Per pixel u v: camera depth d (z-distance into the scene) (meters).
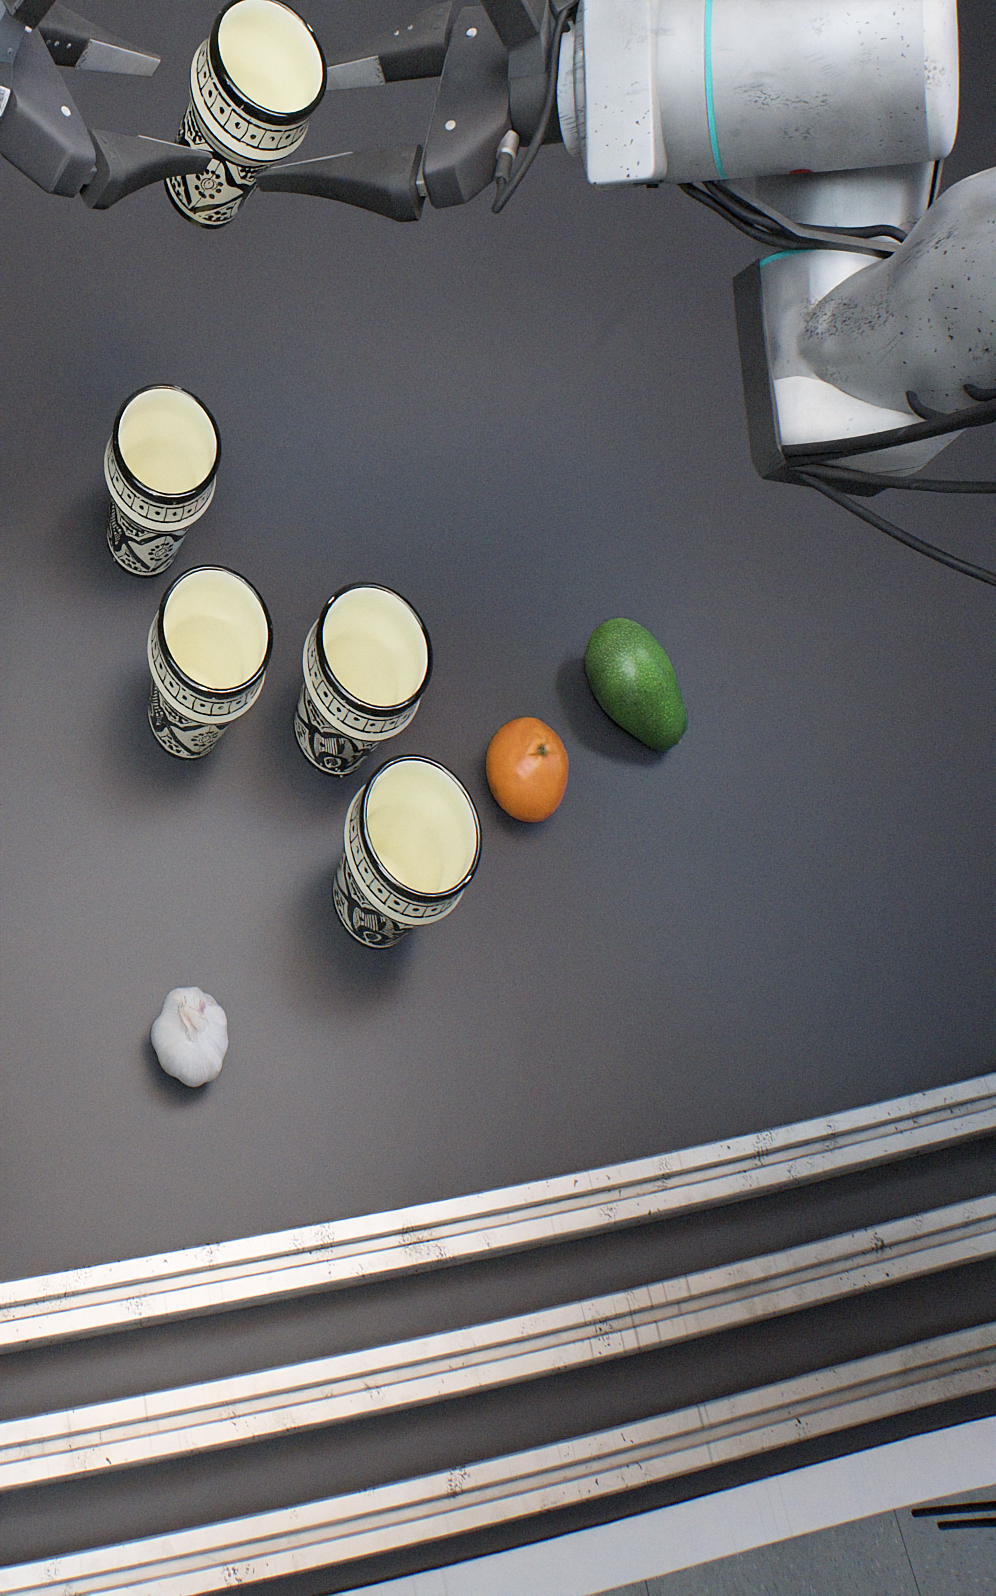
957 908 1.122
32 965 1.051
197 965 1.061
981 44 1.521
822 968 1.095
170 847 1.095
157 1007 1.046
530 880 1.107
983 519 1.273
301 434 1.254
